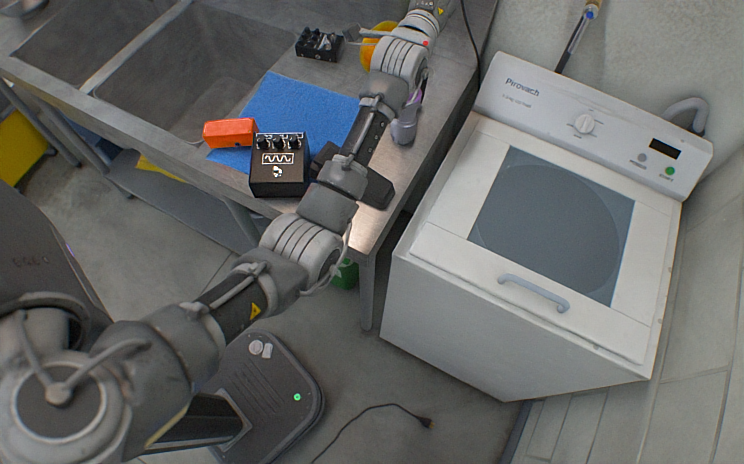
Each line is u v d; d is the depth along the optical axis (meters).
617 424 0.822
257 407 1.235
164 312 0.349
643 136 0.813
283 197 0.805
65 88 0.967
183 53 1.187
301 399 1.249
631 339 0.681
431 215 0.789
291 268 0.472
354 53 1.020
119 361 0.285
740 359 0.558
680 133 0.796
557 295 0.677
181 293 1.646
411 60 0.543
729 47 0.652
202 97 1.345
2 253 0.269
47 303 0.283
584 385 0.861
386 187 0.793
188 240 1.756
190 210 1.570
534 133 0.901
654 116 0.815
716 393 0.577
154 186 1.619
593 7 0.658
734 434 0.491
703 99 0.768
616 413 0.848
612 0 0.714
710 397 0.587
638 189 0.827
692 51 0.704
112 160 1.709
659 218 0.795
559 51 0.865
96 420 0.241
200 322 0.354
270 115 0.920
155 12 1.269
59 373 0.248
